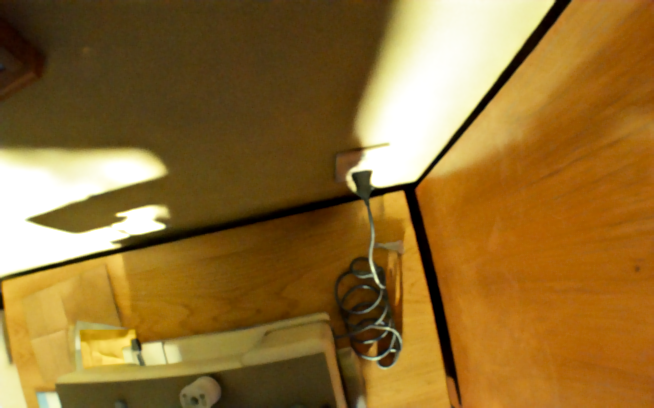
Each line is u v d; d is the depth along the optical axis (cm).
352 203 69.9
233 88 26.8
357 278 67.5
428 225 67.9
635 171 17.7
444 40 25.6
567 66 21.8
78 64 17.9
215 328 65.7
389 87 32.2
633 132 17.1
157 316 65.9
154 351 57.1
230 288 67.1
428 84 32.8
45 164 27.9
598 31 17.2
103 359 62.0
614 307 21.5
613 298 21.6
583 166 23.3
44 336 64.0
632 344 19.2
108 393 35.9
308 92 30.2
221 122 31.6
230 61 23.3
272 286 67.2
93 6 14.1
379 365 64.1
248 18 19.5
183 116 28.7
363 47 25.1
